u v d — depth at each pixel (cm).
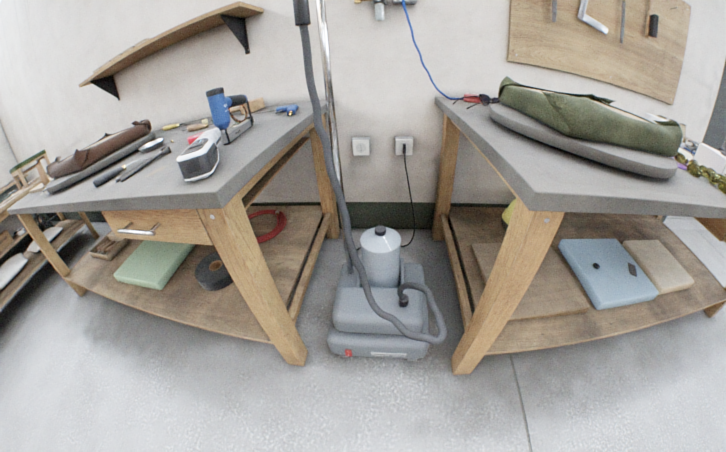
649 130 33.2
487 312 55.7
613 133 36.2
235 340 95.9
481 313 59.7
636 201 28.2
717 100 83.2
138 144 77.0
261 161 51.3
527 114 55.0
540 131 44.6
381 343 75.3
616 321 64.2
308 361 88.8
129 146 73.4
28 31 66.5
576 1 64.6
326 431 66.5
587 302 71.4
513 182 37.6
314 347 93.9
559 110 37.8
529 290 81.2
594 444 45.1
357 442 63.3
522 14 75.7
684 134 76.4
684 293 61.4
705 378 38.7
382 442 62.8
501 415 64.2
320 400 75.8
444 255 133.3
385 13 87.0
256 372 84.2
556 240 106.0
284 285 96.9
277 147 58.7
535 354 80.1
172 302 88.7
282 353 81.3
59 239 133.0
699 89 61.5
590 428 50.2
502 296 50.5
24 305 92.3
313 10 88.1
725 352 39.5
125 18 82.6
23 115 115.5
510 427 60.0
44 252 83.6
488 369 79.3
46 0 57.3
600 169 37.2
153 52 96.2
